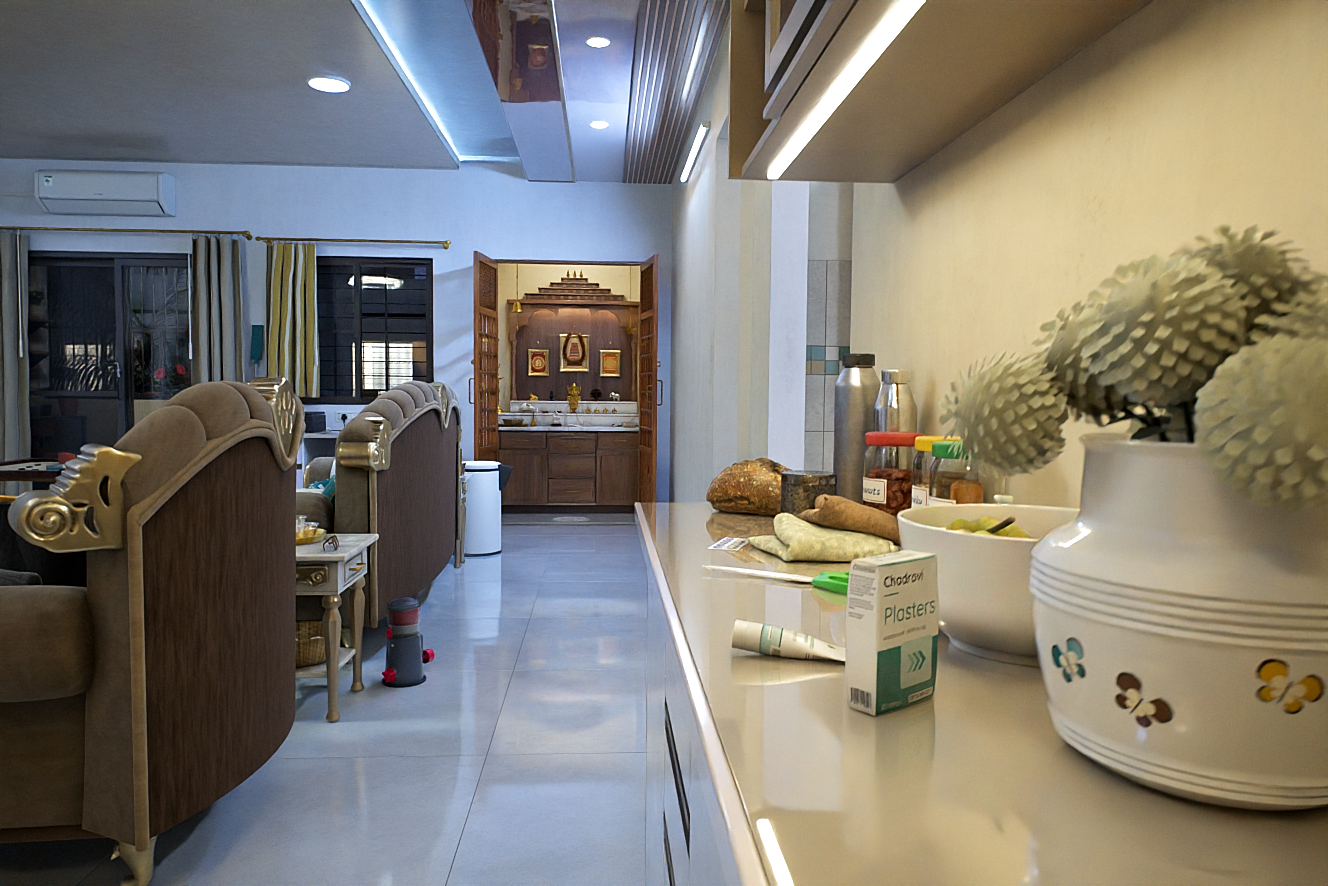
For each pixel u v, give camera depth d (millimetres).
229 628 1944
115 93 5192
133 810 1726
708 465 4518
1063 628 486
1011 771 497
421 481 3878
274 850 2091
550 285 8179
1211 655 425
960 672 671
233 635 1959
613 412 8053
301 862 2040
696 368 5120
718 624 802
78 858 2048
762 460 1554
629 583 5008
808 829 429
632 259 7005
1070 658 482
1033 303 1120
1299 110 694
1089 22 932
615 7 3777
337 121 5699
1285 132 708
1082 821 439
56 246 6723
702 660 695
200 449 1810
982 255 1272
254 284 6832
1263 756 425
